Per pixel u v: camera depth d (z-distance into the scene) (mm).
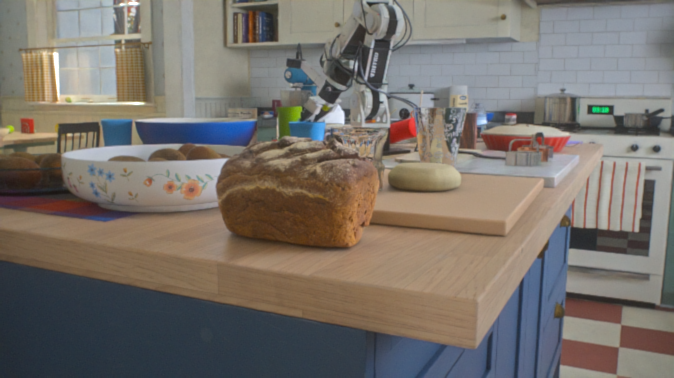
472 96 3995
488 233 674
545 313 1671
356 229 608
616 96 3566
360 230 619
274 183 607
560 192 989
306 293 522
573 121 3491
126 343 627
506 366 1198
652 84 3522
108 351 641
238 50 4613
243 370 564
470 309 460
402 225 714
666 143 2958
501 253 596
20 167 935
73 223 720
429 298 473
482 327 477
